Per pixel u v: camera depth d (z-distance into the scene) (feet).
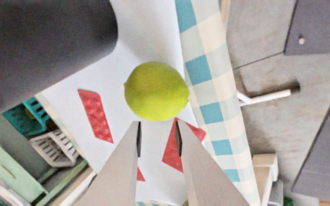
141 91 0.624
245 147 0.845
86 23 0.597
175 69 0.654
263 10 2.557
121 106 0.978
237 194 0.302
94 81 0.946
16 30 0.460
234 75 3.235
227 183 0.321
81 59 0.633
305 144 3.460
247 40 2.841
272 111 3.341
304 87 2.905
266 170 3.673
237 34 2.848
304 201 4.306
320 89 2.835
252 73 3.094
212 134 0.844
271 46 2.762
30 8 0.486
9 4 0.460
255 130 3.717
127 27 0.697
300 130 3.339
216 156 0.918
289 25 2.540
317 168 0.750
